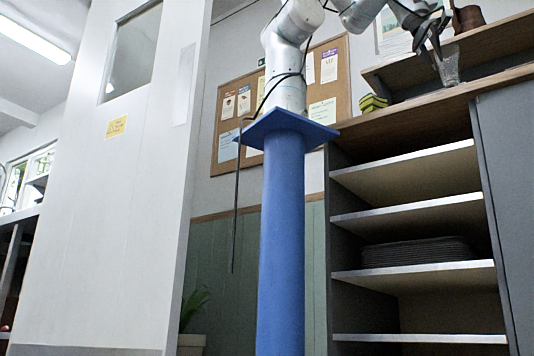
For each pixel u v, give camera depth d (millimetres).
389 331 1494
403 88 1903
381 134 1349
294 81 1167
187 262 2407
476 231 1326
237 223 2275
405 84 1877
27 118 4317
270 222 1027
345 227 1317
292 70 1177
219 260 2267
